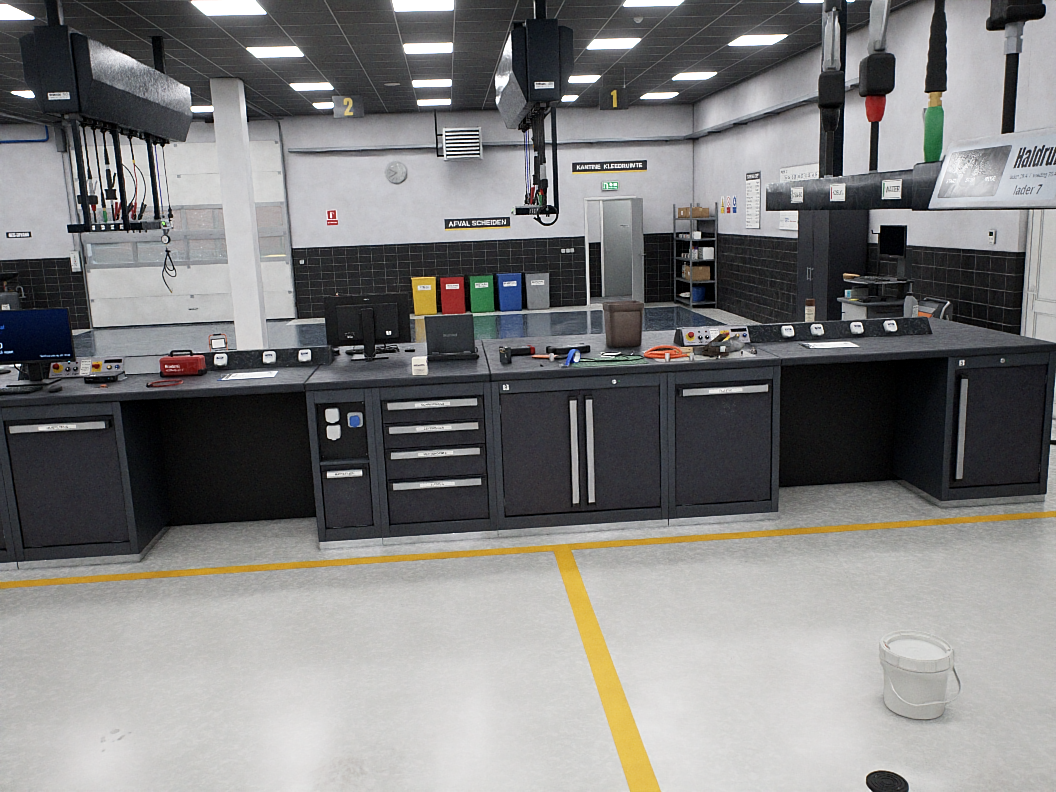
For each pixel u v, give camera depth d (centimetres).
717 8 954.4
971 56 866.6
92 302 1792.1
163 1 833.7
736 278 1611.8
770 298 1445.7
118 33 962.8
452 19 957.8
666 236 1872.0
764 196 1449.9
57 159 1743.3
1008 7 138.9
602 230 2031.6
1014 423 566.9
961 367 555.6
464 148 1742.4
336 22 949.1
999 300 842.1
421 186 1811.4
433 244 1834.3
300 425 591.5
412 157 1799.3
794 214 1325.1
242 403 585.6
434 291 1808.9
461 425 532.4
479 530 548.8
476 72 1320.3
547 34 765.6
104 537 530.9
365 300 599.9
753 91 1474.1
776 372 545.9
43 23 903.1
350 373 547.6
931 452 579.8
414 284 1801.2
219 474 593.1
